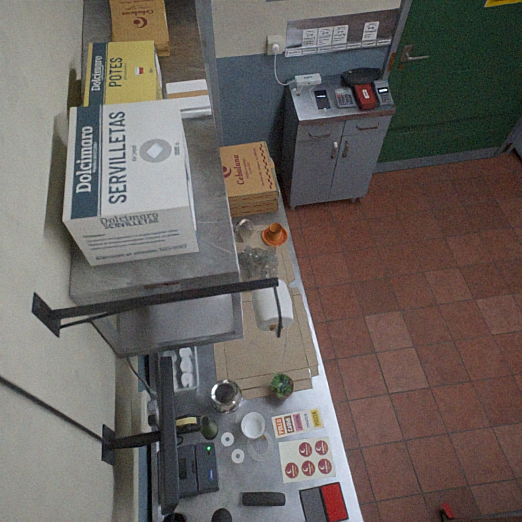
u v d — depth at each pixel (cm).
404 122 310.2
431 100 298.0
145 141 97.1
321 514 150.6
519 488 237.8
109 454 110.2
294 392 171.7
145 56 120.8
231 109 280.7
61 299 92.5
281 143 312.6
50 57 109.9
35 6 105.7
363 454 244.0
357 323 284.6
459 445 247.5
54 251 92.4
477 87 296.2
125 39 137.4
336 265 307.5
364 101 253.0
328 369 268.4
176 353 179.5
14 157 80.4
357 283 300.1
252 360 177.9
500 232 323.5
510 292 298.1
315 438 163.0
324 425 165.5
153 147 96.2
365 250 314.3
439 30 256.0
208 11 173.3
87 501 93.7
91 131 98.5
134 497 130.9
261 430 163.3
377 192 342.8
